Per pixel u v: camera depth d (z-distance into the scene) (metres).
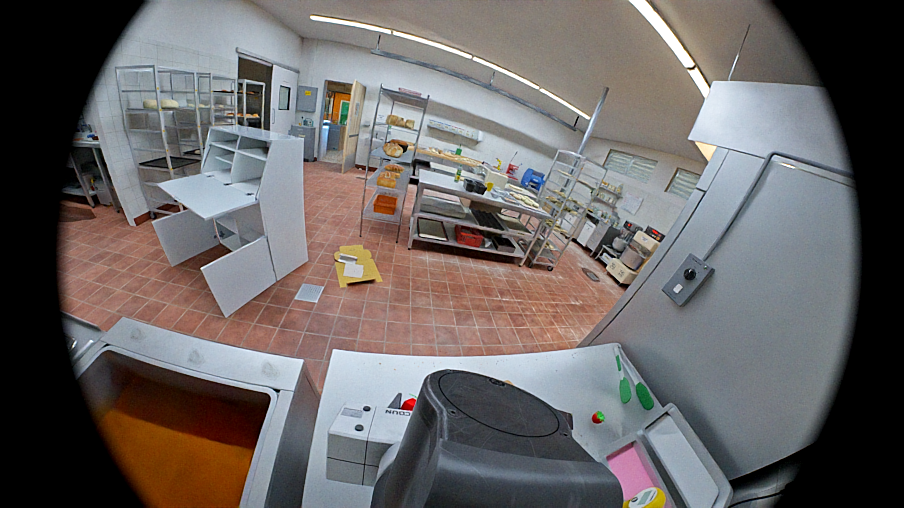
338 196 3.294
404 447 0.056
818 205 0.210
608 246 4.297
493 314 2.052
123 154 0.874
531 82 3.402
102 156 0.950
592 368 0.628
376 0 1.759
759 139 0.556
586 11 1.173
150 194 1.273
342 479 0.093
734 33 0.575
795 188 0.262
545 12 1.400
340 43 3.397
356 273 1.908
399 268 2.220
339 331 1.379
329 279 1.756
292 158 1.248
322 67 3.601
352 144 4.471
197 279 1.156
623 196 4.491
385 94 1.973
